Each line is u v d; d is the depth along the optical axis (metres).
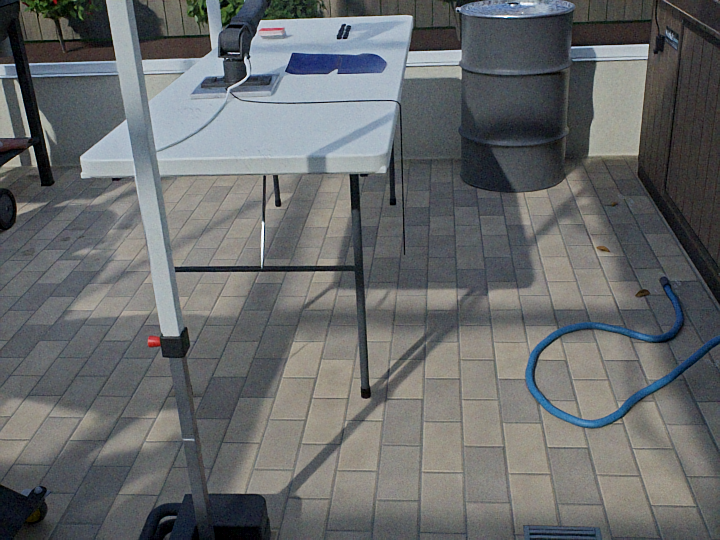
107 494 1.952
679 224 3.063
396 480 1.948
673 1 2.996
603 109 3.912
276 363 2.439
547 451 2.018
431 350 2.464
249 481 1.970
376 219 3.406
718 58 2.602
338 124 1.983
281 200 3.656
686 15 2.939
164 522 1.797
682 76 2.992
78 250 3.263
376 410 2.204
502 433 2.089
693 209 2.871
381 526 1.814
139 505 1.912
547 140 3.531
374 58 2.568
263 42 3.002
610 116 3.923
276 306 2.761
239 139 1.909
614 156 3.980
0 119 4.187
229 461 2.040
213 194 3.767
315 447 2.074
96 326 2.695
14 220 3.539
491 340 2.499
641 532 1.761
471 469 1.971
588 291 2.753
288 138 1.898
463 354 2.435
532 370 2.313
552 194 3.567
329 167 1.784
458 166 3.956
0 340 2.642
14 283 3.018
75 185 3.970
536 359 2.392
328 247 3.175
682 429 2.070
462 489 1.909
